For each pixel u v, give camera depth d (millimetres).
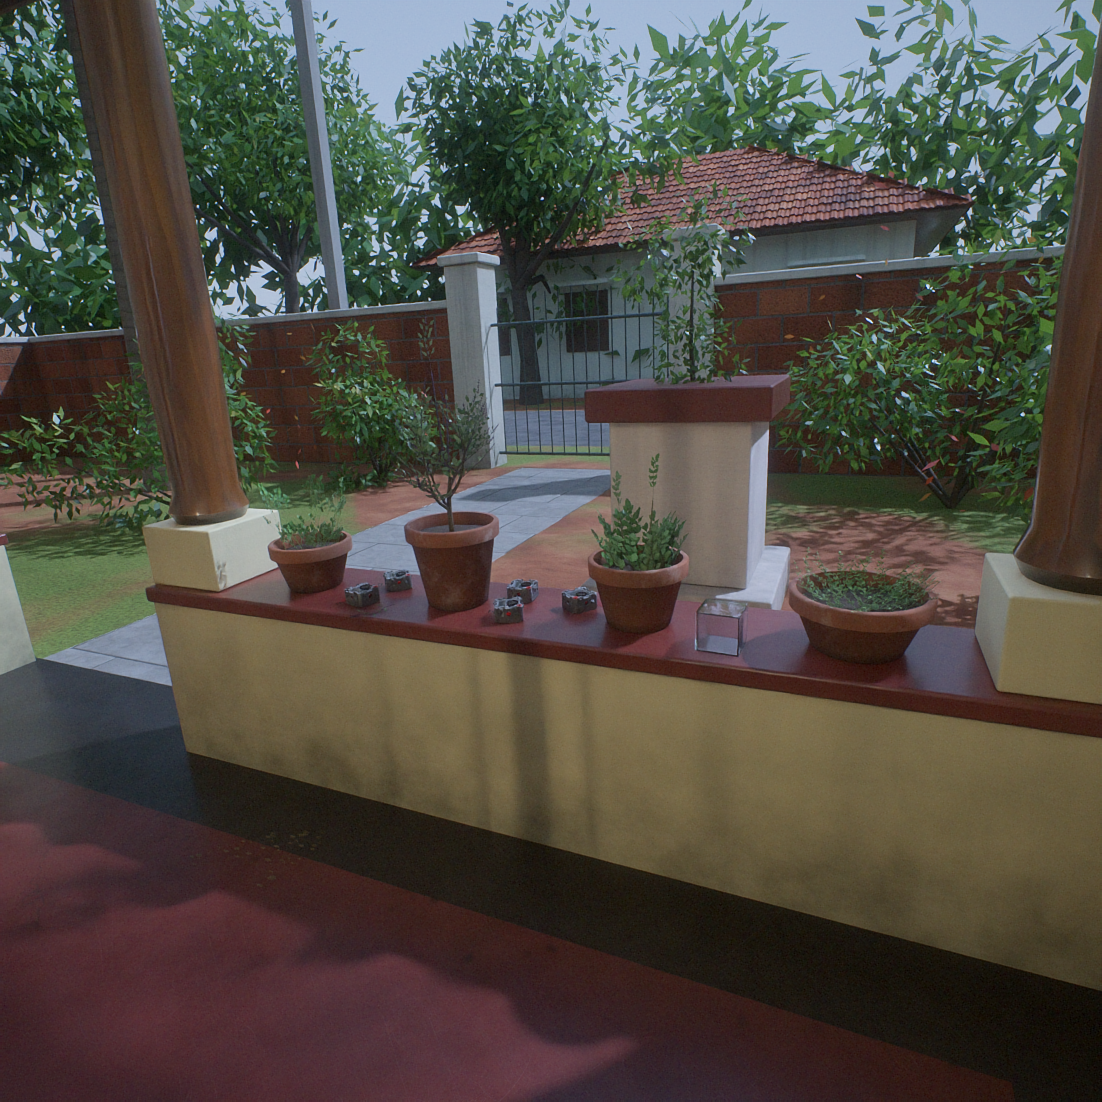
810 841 1262
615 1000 1152
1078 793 1059
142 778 1848
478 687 1477
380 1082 1042
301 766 1783
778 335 5241
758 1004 1132
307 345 7029
